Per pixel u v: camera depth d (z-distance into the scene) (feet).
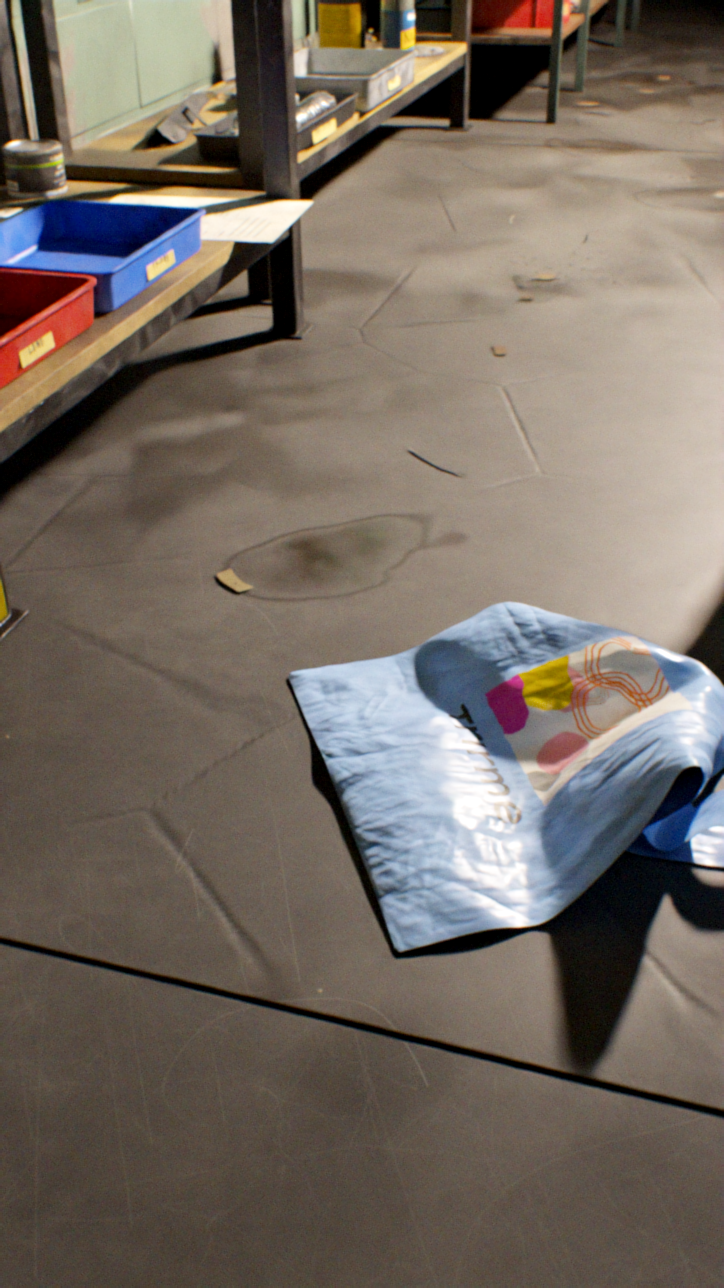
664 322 6.402
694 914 2.952
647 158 9.459
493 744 3.486
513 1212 2.332
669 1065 2.598
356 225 8.112
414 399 5.648
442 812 3.175
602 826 2.988
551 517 4.654
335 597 4.211
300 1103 2.543
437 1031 2.684
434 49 9.747
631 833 2.914
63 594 4.272
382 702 3.646
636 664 3.495
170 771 3.449
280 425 5.443
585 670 3.517
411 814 3.170
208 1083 2.589
